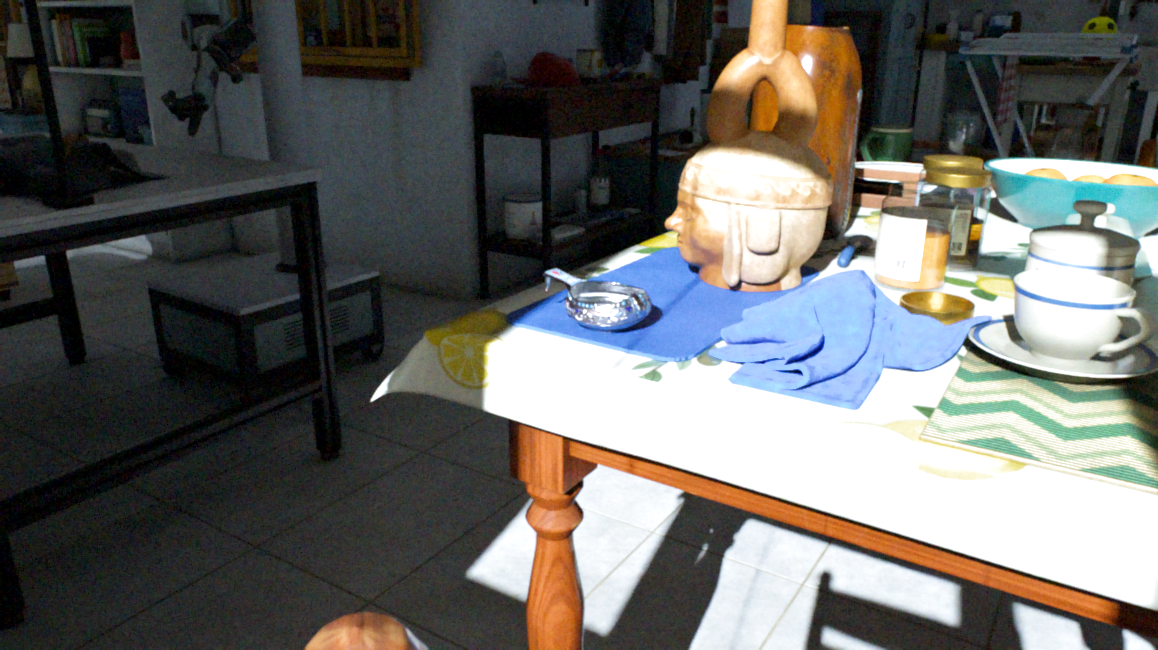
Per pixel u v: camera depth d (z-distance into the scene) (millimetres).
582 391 688
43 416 2367
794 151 844
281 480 2040
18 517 1523
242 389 2390
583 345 736
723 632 1534
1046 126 4199
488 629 1539
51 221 1461
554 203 3751
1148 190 1046
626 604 1607
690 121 4722
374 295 2689
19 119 4015
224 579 1675
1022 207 1154
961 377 661
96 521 1868
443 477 2056
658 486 2020
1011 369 677
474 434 2274
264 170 1887
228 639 1511
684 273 939
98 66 3950
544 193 3096
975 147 1563
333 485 2019
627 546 1787
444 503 1944
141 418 2357
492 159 3343
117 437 2248
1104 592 509
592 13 3735
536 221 3303
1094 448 550
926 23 7082
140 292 3466
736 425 619
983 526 540
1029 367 646
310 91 3553
